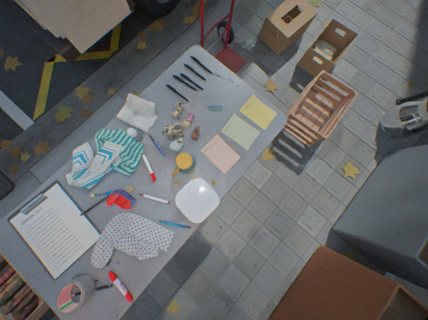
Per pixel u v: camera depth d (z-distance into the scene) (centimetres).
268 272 134.3
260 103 79.7
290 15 172.3
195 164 71.9
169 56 166.9
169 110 78.1
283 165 150.2
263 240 138.5
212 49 169.4
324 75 142.8
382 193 125.5
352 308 91.0
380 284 89.0
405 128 143.6
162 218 69.6
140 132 75.9
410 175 119.1
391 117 150.2
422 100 138.8
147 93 79.3
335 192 147.2
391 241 98.9
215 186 72.4
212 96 79.8
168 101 78.8
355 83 166.4
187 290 130.6
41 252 65.9
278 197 145.1
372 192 132.8
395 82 167.4
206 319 127.6
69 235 67.1
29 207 67.7
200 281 132.0
